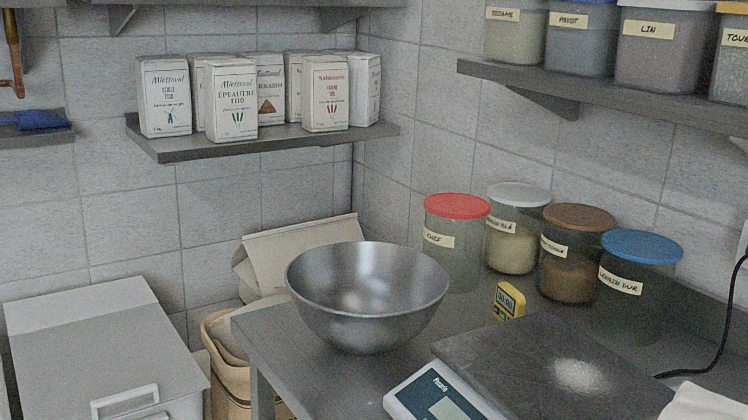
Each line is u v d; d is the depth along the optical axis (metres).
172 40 1.627
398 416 0.829
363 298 1.122
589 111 1.240
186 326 1.914
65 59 1.507
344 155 2.027
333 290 1.111
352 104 1.681
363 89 1.659
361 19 1.874
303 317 0.966
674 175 1.110
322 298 1.092
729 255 1.050
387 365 0.982
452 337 0.898
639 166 1.166
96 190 1.642
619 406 0.767
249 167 1.859
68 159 1.582
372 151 1.939
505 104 1.430
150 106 1.473
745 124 0.753
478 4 1.452
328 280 1.110
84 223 1.653
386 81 1.815
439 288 1.033
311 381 0.936
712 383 0.972
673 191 1.117
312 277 1.087
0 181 1.514
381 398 0.905
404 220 1.851
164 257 1.804
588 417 0.745
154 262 1.792
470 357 0.853
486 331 0.917
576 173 1.292
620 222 1.220
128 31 1.563
